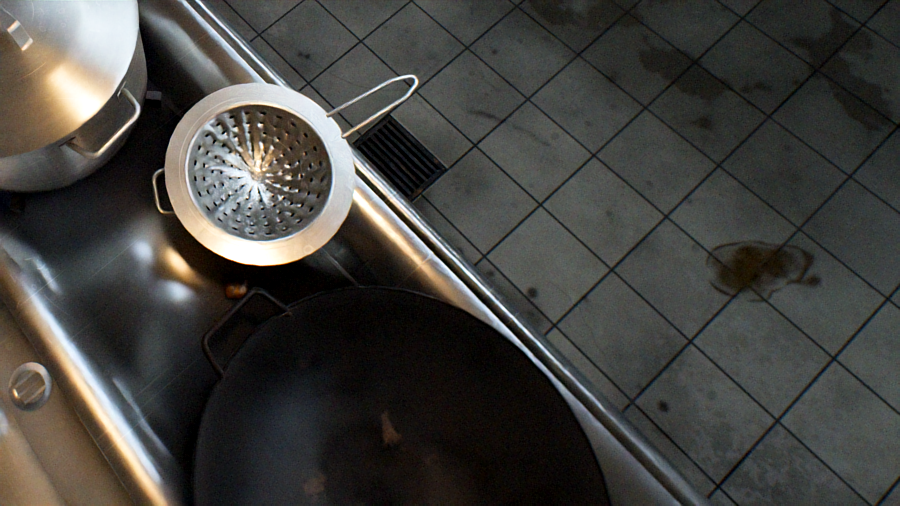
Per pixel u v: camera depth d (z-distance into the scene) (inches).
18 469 29.12
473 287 31.93
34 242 35.13
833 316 56.30
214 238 29.33
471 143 65.40
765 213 60.08
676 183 61.91
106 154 33.75
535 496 26.22
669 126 64.07
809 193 60.37
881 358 54.75
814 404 53.96
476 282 31.94
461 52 69.33
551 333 57.99
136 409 31.42
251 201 30.96
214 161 31.62
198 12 39.63
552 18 69.80
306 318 28.71
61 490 31.94
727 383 55.16
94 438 31.11
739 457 53.07
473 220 62.46
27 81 28.47
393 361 29.23
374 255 33.09
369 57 70.17
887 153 61.05
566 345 57.50
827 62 64.96
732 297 57.66
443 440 28.47
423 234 33.11
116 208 35.41
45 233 35.26
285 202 30.59
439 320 28.08
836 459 52.37
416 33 70.72
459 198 63.40
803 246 58.68
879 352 54.93
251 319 32.49
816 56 65.31
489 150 64.94
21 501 26.98
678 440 53.94
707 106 64.46
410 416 29.06
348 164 30.03
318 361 29.41
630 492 28.17
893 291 56.58
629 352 56.80
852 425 53.14
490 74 68.04
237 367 27.92
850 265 57.70
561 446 25.90
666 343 56.78
